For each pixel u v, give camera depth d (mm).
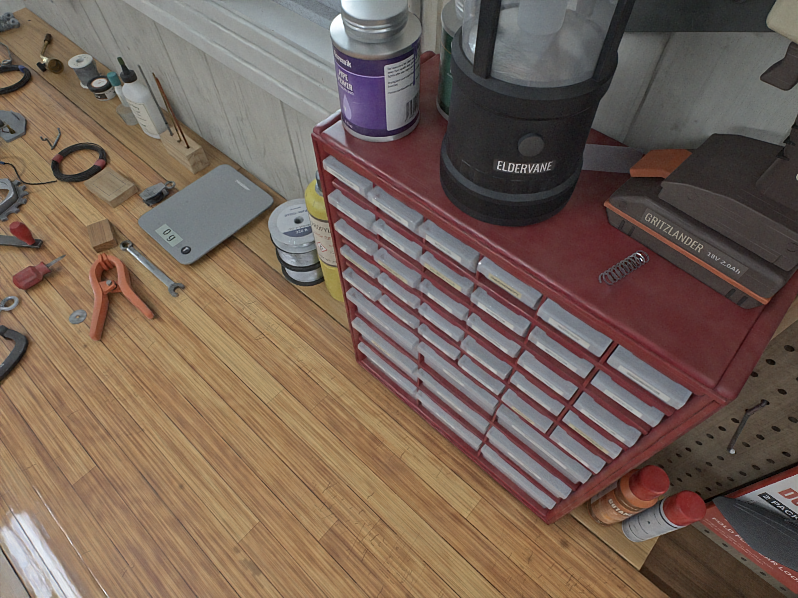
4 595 653
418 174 403
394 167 408
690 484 642
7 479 732
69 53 1316
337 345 843
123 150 1111
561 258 356
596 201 385
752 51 323
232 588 654
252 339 851
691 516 539
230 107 930
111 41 1143
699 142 383
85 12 1140
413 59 377
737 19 313
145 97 1045
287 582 656
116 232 983
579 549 672
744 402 487
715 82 349
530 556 669
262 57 713
